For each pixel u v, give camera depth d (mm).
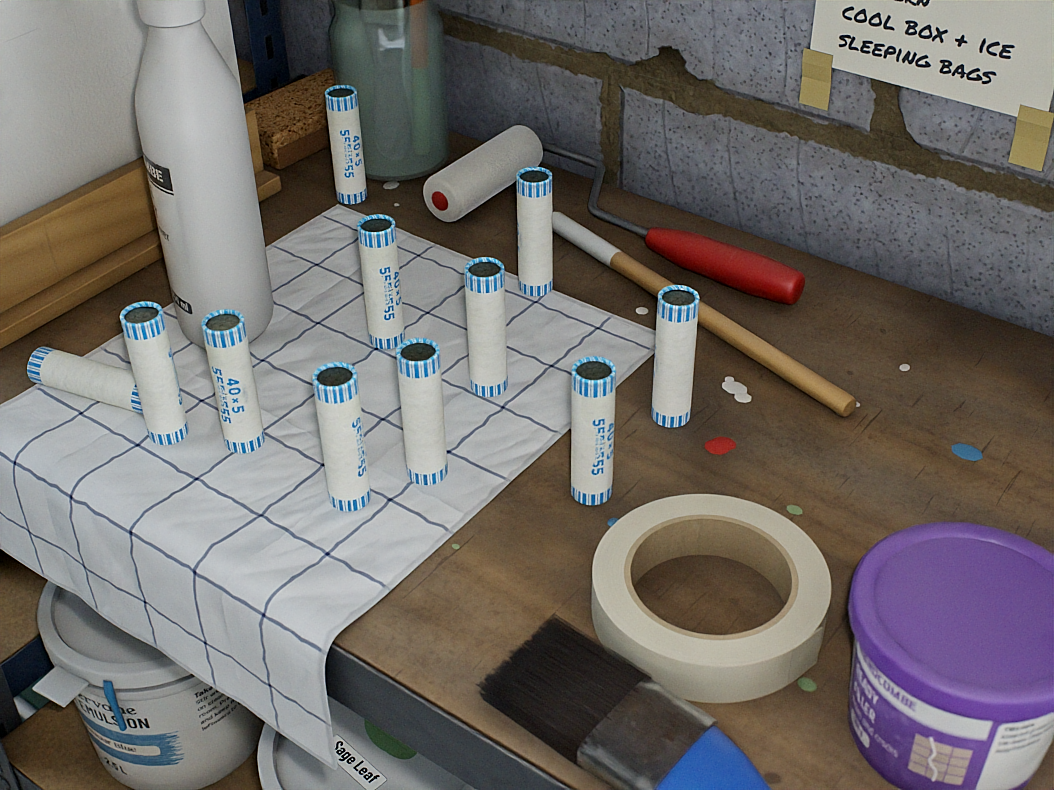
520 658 604
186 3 706
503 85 1003
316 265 892
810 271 882
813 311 845
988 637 528
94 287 864
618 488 715
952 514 697
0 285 823
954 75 781
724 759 559
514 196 964
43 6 793
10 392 787
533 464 731
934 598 545
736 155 907
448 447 742
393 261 780
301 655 641
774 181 899
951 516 695
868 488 713
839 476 721
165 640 733
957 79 781
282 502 708
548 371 797
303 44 1116
